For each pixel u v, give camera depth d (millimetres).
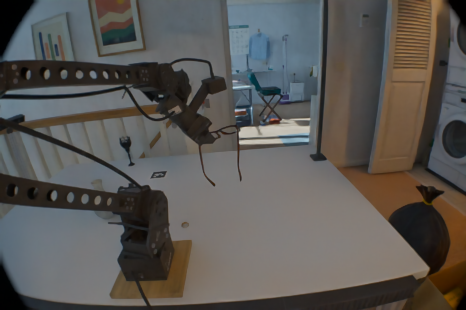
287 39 5679
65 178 1017
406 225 1114
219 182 894
